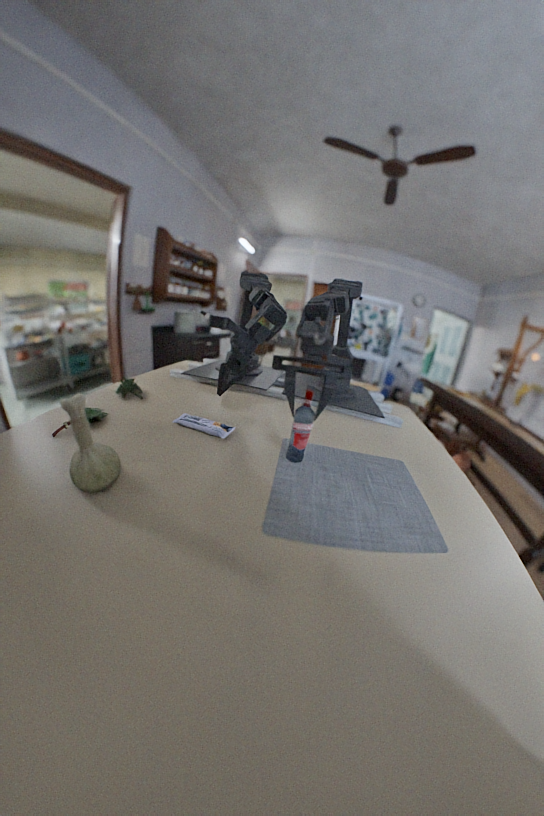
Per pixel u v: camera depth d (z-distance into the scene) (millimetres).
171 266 1403
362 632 139
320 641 135
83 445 253
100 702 52
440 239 1682
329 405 708
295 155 1078
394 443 539
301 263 3353
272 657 122
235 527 269
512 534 790
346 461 439
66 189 1063
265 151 1064
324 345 264
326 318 345
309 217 2334
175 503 291
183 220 1463
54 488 248
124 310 1318
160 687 81
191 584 185
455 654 85
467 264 1889
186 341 1617
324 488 357
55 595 119
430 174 774
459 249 1655
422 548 230
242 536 257
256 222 2747
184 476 348
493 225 882
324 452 464
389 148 701
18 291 2240
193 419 508
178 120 636
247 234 2747
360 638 133
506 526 873
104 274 4208
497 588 133
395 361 3549
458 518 275
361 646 125
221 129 786
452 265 2173
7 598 85
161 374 886
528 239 692
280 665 114
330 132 722
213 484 341
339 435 550
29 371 1927
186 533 247
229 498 318
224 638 136
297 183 1540
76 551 176
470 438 2441
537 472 519
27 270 2231
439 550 220
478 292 2304
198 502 301
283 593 188
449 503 315
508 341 1765
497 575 151
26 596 100
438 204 1089
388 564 216
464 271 2136
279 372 975
